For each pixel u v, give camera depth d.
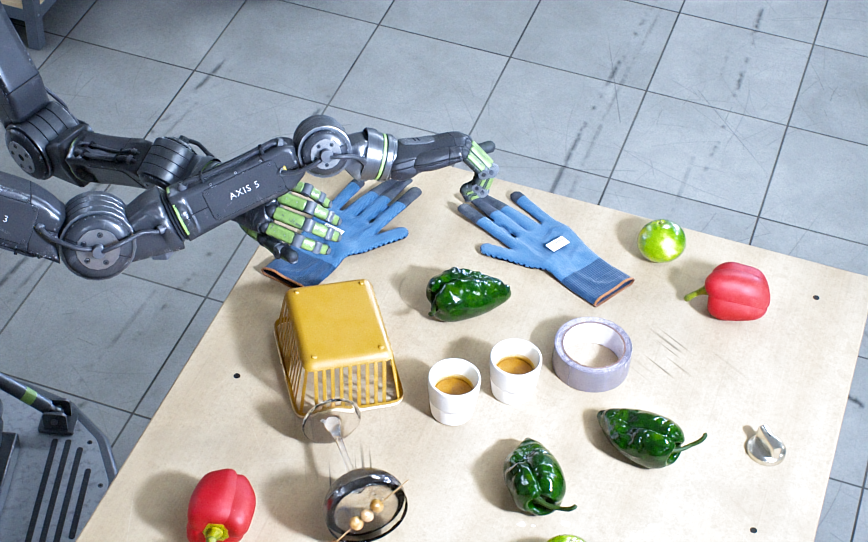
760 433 2.128
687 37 4.183
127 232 2.077
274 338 2.240
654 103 3.996
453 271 2.254
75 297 3.478
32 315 3.438
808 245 3.674
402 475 2.088
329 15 4.188
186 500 2.048
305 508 2.046
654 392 2.200
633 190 3.777
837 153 3.894
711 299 2.263
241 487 1.986
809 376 2.230
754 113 3.985
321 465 2.094
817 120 3.975
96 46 4.065
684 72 4.084
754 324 2.293
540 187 3.772
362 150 2.108
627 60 4.108
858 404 3.357
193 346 3.396
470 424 2.149
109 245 2.072
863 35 4.217
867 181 3.830
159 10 4.176
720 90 4.040
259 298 2.291
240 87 3.977
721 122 3.956
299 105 3.939
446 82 4.021
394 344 2.241
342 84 4.000
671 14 4.247
